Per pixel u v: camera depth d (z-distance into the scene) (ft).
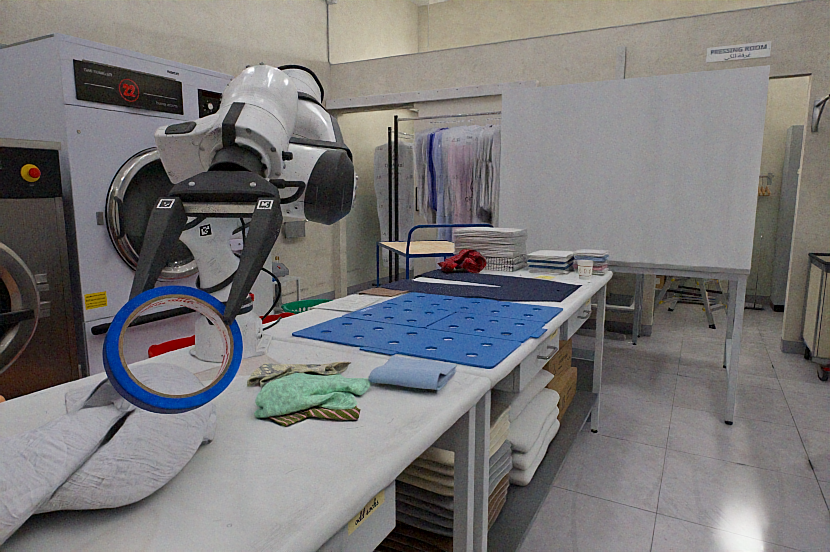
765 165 18.894
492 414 5.364
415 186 17.769
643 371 12.204
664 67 14.094
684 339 14.853
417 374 3.458
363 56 20.831
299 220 18.221
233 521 2.118
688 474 7.765
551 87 10.050
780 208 18.487
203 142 1.833
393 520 2.920
